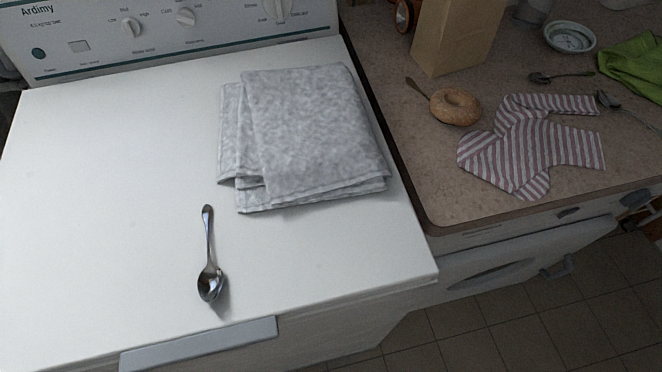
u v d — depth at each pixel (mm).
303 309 403
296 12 637
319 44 638
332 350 880
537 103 578
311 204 466
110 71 637
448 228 487
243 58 623
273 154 470
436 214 488
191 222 456
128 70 643
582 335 1221
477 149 541
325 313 444
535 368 1172
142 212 466
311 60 615
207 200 473
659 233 1351
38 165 511
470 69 638
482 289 1118
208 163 505
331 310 436
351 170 463
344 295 403
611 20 705
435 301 1096
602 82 614
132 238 446
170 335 385
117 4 565
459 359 1194
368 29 707
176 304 402
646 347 1196
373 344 1018
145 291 411
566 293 1298
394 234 440
